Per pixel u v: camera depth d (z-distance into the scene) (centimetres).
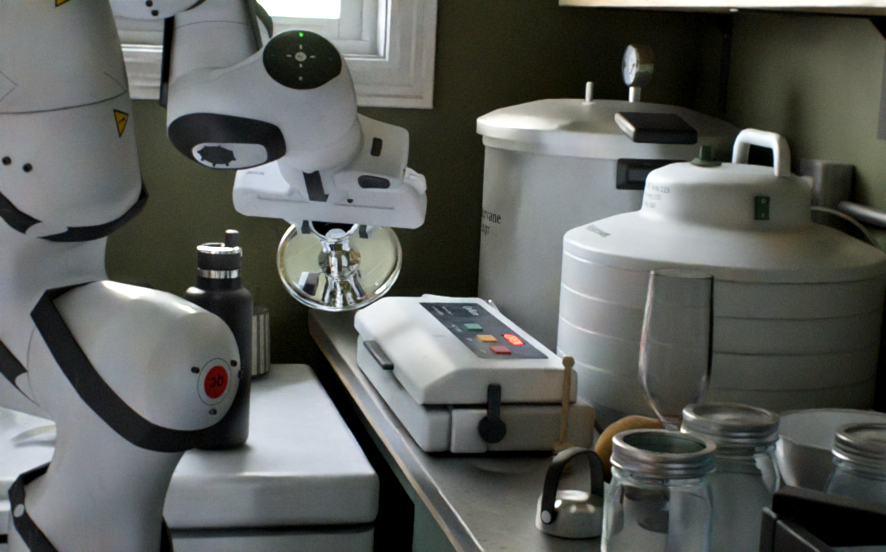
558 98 223.6
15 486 114.6
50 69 103.4
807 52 192.6
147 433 107.0
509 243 194.0
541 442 150.2
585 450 128.4
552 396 149.6
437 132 220.6
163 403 105.9
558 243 189.5
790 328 151.4
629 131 182.4
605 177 186.7
